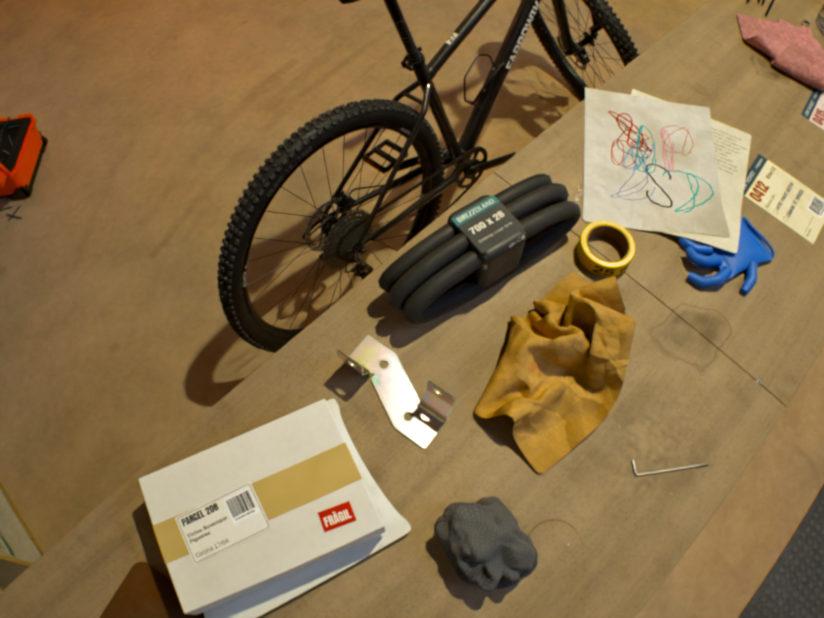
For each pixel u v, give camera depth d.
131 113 2.346
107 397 1.807
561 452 0.726
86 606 0.636
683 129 0.967
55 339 1.893
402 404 0.754
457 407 0.755
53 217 2.115
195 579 0.603
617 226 0.847
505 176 0.916
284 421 0.683
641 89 1.010
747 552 1.602
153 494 0.643
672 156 0.939
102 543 0.671
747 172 0.931
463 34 1.494
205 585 0.601
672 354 0.787
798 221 0.889
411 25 2.577
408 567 0.669
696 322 0.809
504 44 1.670
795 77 1.038
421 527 0.689
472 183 1.864
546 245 0.833
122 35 2.582
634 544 0.678
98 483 1.685
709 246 0.846
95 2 2.718
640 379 0.772
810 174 0.936
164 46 2.534
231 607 0.633
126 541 0.674
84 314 1.935
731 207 0.895
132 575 0.652
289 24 2.584
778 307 0.820
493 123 2.311
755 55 1.070
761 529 1.631
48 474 1.691
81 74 2.468
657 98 1.000
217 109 2.346
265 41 2.532
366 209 2.124
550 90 2.400
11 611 0.626
